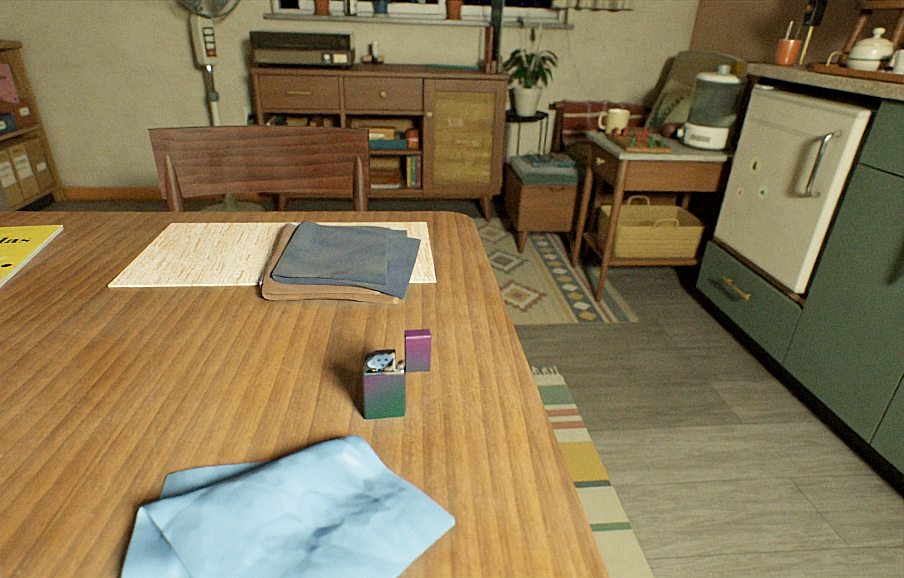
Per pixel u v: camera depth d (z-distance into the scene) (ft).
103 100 9.099
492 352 1.511
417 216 2.465
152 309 1.656
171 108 9.252
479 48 9.315
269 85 7.971
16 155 8.552
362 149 3.337
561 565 0.935
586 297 7.039
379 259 1.922
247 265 1.936
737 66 7.412
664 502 4.131
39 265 1.897
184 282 1.805
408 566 0.924
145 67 8.943
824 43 6.671
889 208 4.136
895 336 4.101
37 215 2.317
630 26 9.400
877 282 4.239
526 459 1.154
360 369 1.420
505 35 9.265
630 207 7.408
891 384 4.141
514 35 9.279
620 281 7.524
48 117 9.137
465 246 2.175
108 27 8.651
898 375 4.084
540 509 1.039
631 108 9.344
